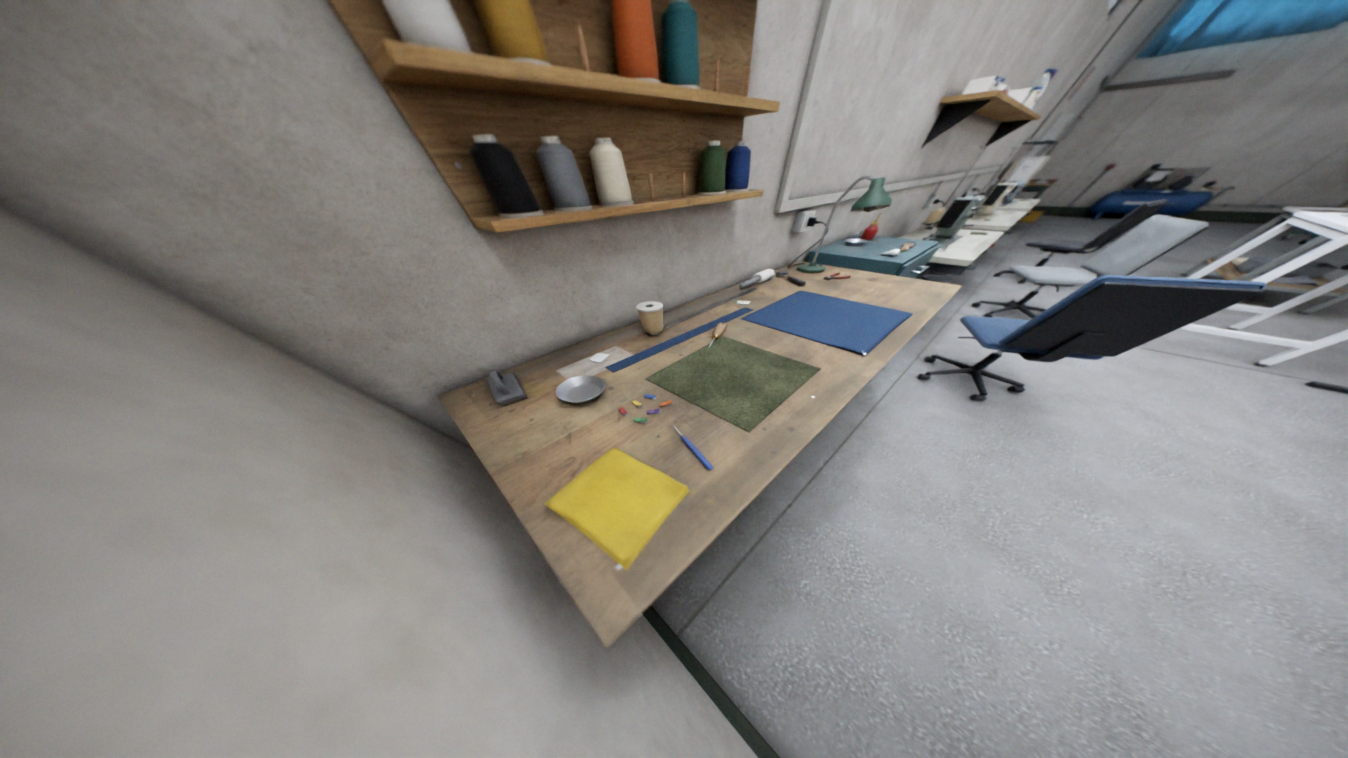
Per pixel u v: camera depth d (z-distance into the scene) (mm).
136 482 168
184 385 246
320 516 244
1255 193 4743
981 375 1627
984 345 1367
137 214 294
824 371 633
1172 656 765
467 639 258
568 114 457
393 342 511
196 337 305
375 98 341
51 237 265
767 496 1175
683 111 571
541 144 427
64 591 120
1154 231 1781
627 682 410
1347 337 1517
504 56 343
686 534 361
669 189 663
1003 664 764
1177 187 4925
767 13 569
